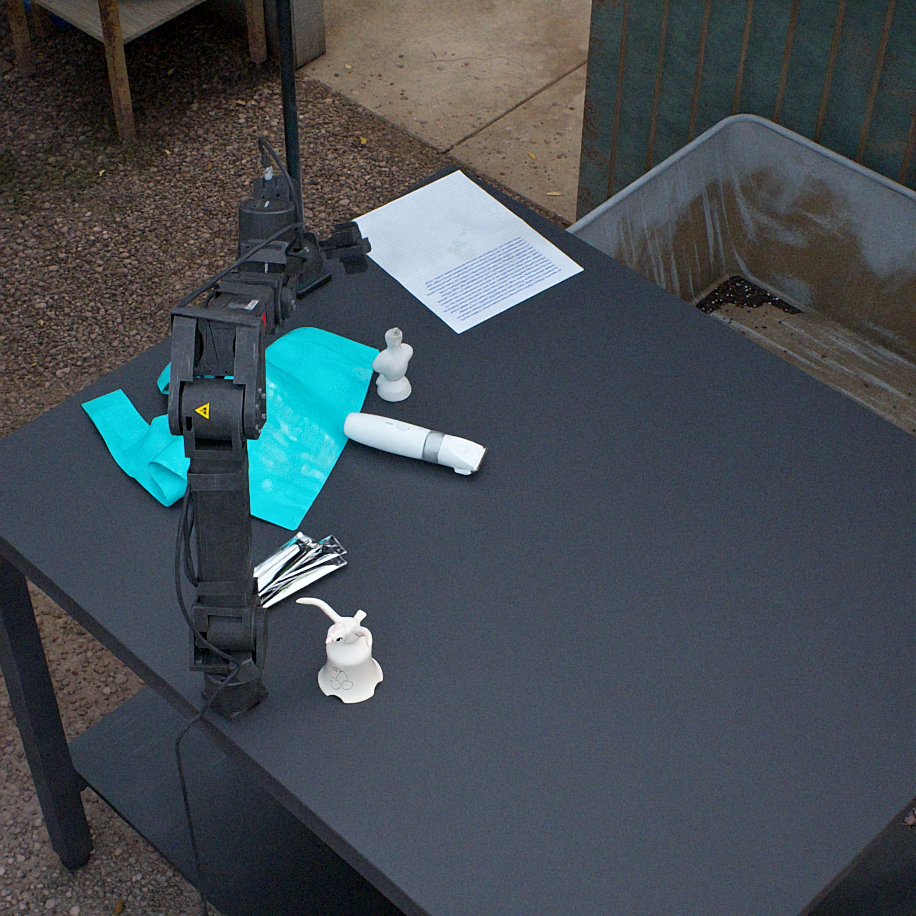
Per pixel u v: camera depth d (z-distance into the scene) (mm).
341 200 3973
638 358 2354
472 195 2587
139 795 2663
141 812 2644
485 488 2206
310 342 2333
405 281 2464
